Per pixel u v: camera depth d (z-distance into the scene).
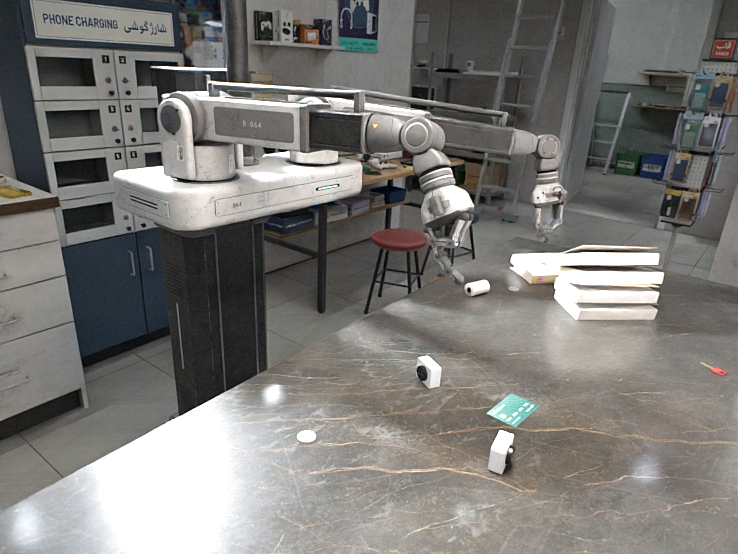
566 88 5.434
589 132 6.345
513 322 1.249
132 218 2.416
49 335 1.976
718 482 0.786
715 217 4.951
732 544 0.682
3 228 1.763
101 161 2.446
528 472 0.785
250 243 1.543
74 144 2.138
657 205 6.240
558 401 0.958
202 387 1.585
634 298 1.270
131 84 2.253
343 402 0.922
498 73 5.466
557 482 0.768
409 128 0.925
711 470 0.809
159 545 0.636
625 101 7.879
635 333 1.228
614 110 8.308
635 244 4.740
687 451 0.848
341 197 1.443
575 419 0.911
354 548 0.646
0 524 0.652
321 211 2.893
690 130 3.335
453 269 0.949
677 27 7.536
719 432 0.898
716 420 0.929
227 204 1.156
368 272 3.774
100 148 2.236
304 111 0.993
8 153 2.242
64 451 1.954
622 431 0.887
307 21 3.315
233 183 1.170
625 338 1.202
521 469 0.790
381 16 3.838
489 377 1.021
